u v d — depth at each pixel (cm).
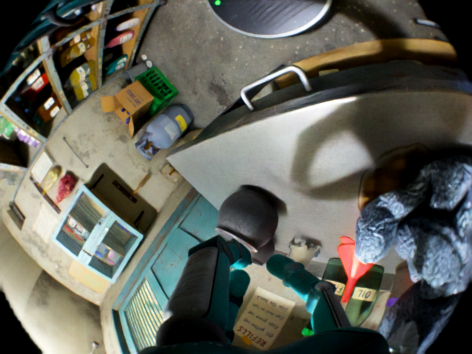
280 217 28.4
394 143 7.6
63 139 79.9
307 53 57.7
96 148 105.6
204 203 121.9
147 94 108.0
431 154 5.2
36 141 51.9
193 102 131.5
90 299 82.2
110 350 38.4
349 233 20.0
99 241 85.2
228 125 19.3
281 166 17.6
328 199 17.2
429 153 5.3
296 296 36.3
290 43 57.6
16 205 39.2
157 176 148.9
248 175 22.8
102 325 62.8
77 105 84.1
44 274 46.7
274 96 22.9
